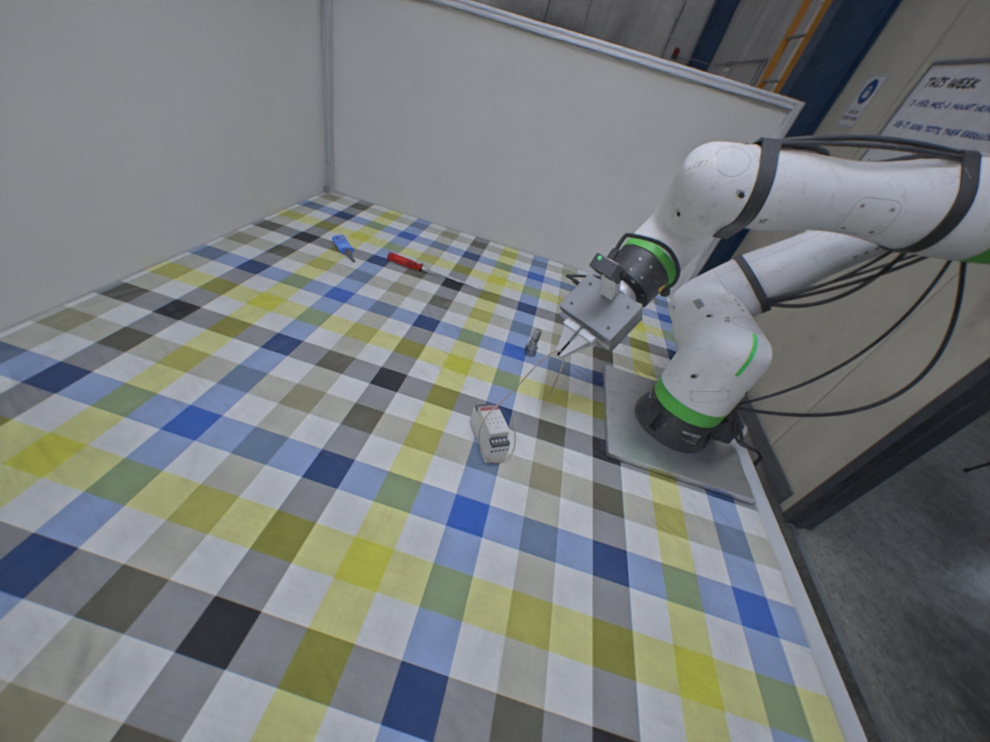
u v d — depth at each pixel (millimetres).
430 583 489
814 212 513
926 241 502
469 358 851
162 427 564
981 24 1729
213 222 959
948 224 480
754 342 629
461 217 1361
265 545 478
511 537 560
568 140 1161
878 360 1685
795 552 1743
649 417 777
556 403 805
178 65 761
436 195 1335
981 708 1406
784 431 2066
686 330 728
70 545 433
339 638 426
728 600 564
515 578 518
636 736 421
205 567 447
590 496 647
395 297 966
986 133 1541
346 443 615
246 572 452
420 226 1340
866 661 1439
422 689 409
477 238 1377
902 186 485
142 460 522
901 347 1605
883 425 1572
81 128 643
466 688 419
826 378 1920
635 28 5946
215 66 836
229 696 372
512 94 1124
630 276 629
